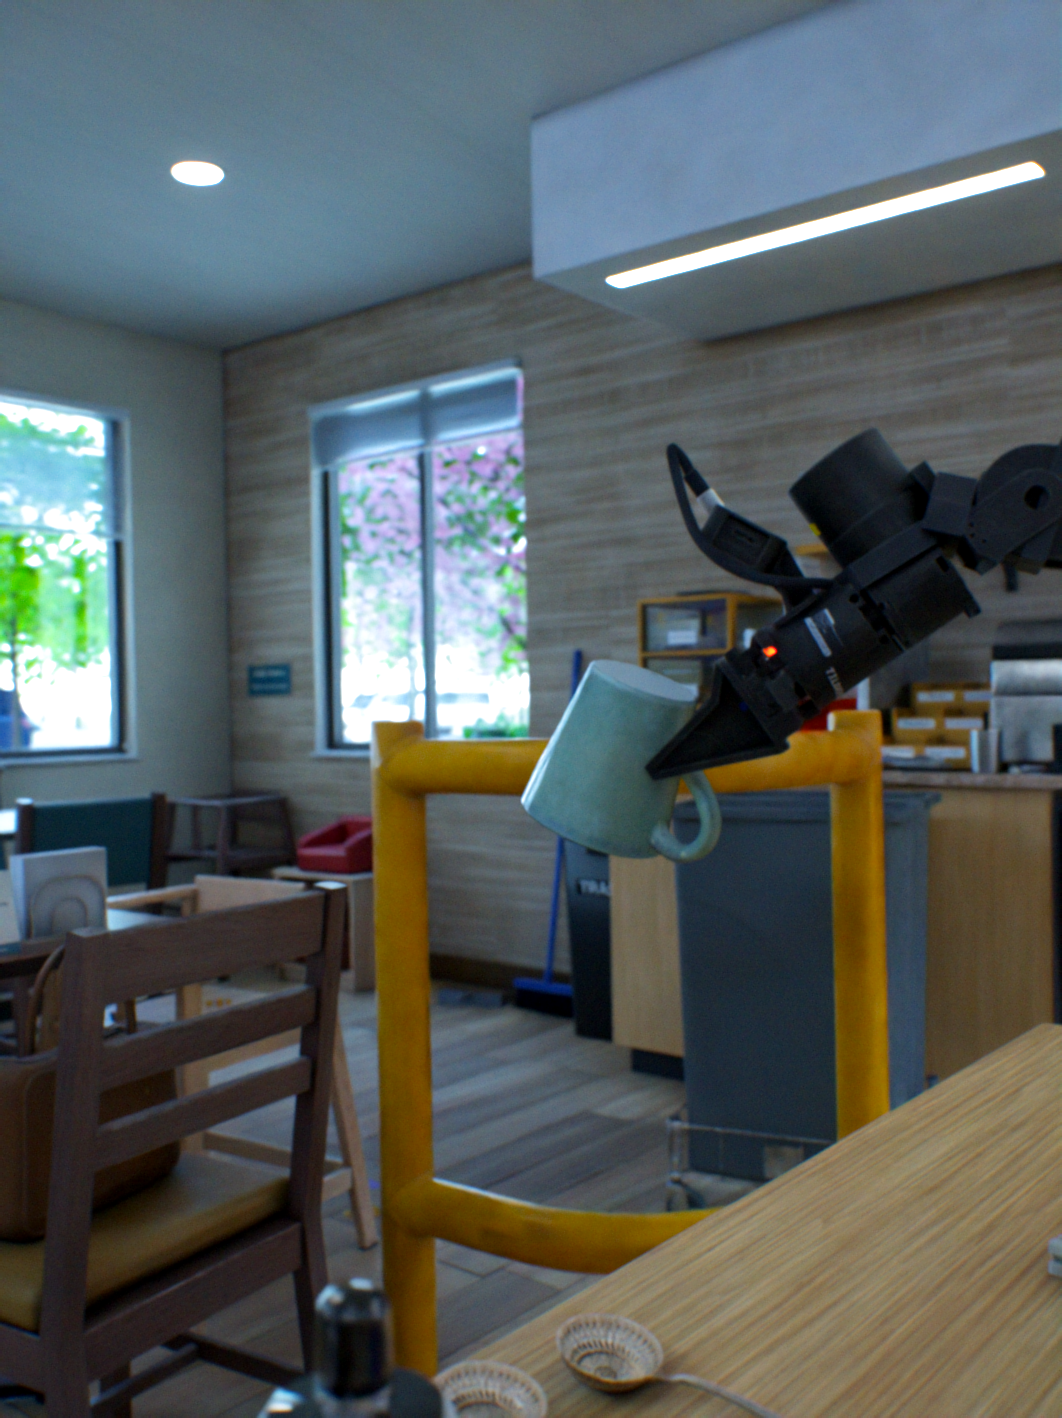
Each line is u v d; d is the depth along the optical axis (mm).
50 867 2007
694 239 3449
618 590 4678
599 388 4714
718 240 3460
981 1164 969
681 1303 754
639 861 3764
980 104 2917
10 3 3078
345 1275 2540
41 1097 1585
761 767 1781
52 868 2010
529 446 4925
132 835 3716
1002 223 3373
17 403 5386
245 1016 1618
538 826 4934
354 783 5572
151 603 5788
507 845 5034
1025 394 3755
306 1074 1732
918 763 3232
